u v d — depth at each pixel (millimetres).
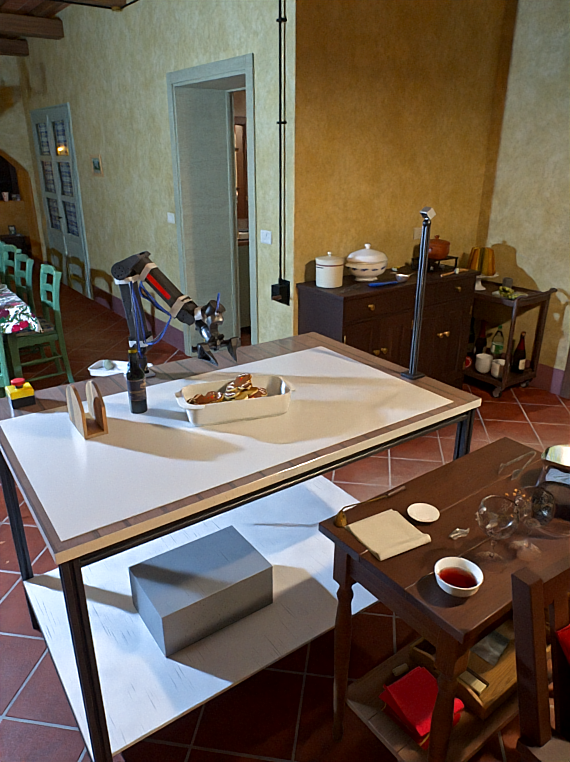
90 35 5163
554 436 3553
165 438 1570
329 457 1501
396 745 1496
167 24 4027
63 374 4528
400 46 3436
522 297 3734
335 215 3534
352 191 3557
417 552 1332
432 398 1828
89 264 6638
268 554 2155
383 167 3648
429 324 3742
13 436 1580
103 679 1644
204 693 1602
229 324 5053
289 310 3590
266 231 3588
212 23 3582
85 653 1261
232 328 5085
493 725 1548
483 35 3819
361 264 3455
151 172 4764
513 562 1300
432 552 1332
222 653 1729
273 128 3318
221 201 4642
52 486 1344
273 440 1560
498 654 1755
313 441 1555
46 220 7656
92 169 5820
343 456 1532
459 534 1389
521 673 1093
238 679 1644
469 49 3781
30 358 4877
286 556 2144
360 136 3463
